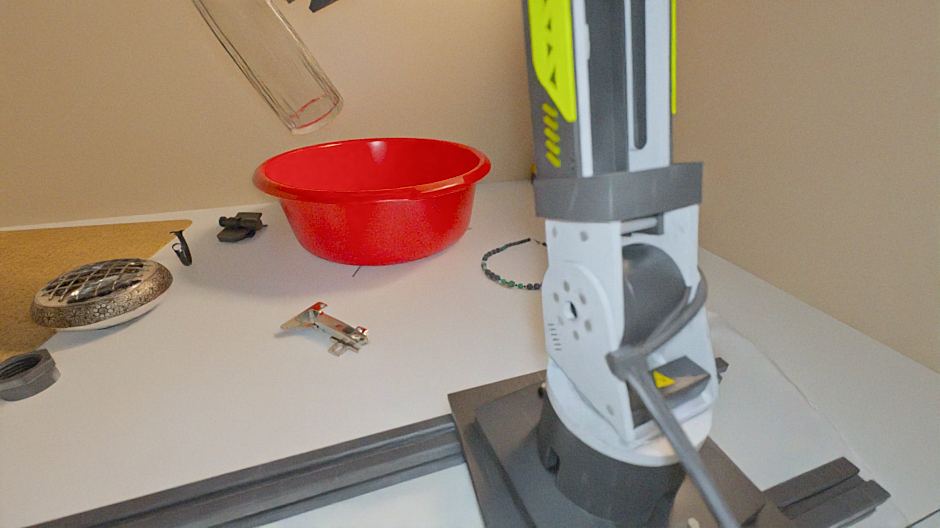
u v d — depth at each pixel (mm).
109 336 425
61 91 631
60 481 280
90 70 630
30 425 322
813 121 455
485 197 864
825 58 435
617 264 167
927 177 370
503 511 230
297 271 558
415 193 475
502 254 611
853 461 298
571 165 173
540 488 228
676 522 212
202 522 233
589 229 176
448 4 746
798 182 481
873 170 408
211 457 297
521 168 975
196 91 688
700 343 199
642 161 201
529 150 957
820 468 262
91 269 469
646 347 170
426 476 285
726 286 528
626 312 174
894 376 379
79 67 624
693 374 196
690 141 629
